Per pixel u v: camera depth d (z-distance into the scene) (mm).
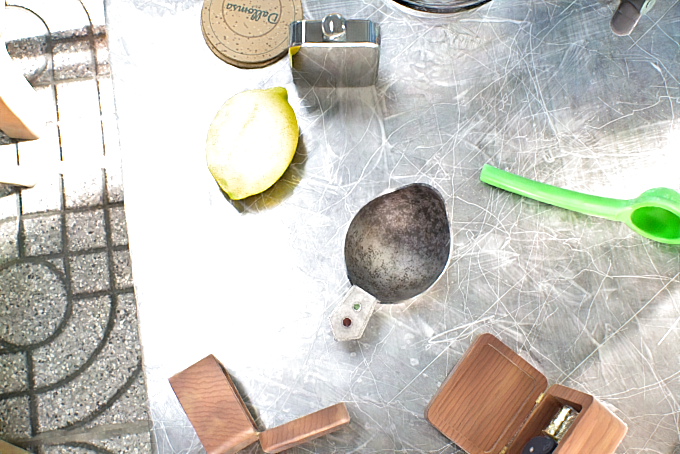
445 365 1019
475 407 994
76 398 1746
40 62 1852
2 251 1791
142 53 1076
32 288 1779
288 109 1013
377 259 1034
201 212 1046
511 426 993
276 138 994
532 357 1021
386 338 1024
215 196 1049
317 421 920
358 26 967
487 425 994
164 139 1060
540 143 1060
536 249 1040
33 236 1796
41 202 1806
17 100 1720
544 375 1002
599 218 1046
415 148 1059
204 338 1024
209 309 1029
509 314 1029
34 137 1818
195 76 1072
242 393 1014
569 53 1077
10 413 1742
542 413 994
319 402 1013
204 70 1073
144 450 1731
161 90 1069
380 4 1087
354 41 964
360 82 1051
